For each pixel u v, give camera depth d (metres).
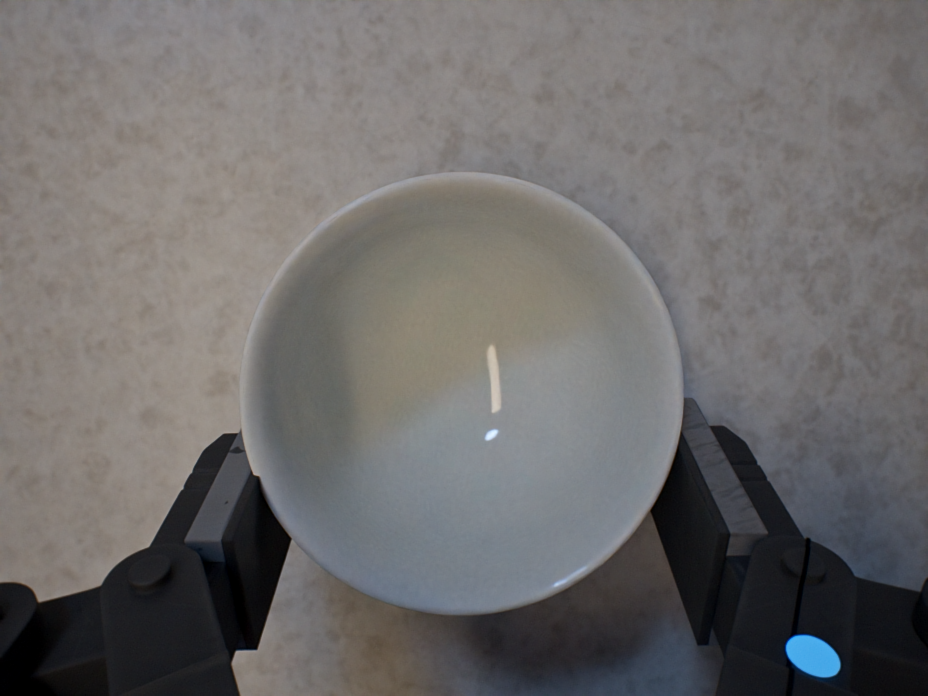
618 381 0.127
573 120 0.158
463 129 0.157
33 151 0.153
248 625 0.102
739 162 0.161
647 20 0.158
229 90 0.154
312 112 0.155
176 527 0.103
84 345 0.155
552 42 0.157
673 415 0.110
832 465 0.164
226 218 0.155
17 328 0.154
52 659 0.083
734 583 0.093
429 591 0.111
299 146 0.155
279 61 0.154
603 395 0.132
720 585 0.098
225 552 0.096
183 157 0.154
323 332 0.132
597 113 0.158
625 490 0.114
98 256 0.154
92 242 0.154
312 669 0.160
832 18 0.160
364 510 0.126
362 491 0.131
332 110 0.155
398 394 0.147
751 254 0.162
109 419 0.156
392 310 0.144
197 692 0.068
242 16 0.154
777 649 0.076
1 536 0.155
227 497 0.102
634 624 0.163
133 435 0.156
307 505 0.112
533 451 0.143
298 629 0.159
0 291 0.153
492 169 0.158
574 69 0.158
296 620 0.159
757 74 0.160
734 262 0.161
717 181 0.160
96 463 0.156
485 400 0.149
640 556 0.163
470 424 0.149
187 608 0.083
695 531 0.104
